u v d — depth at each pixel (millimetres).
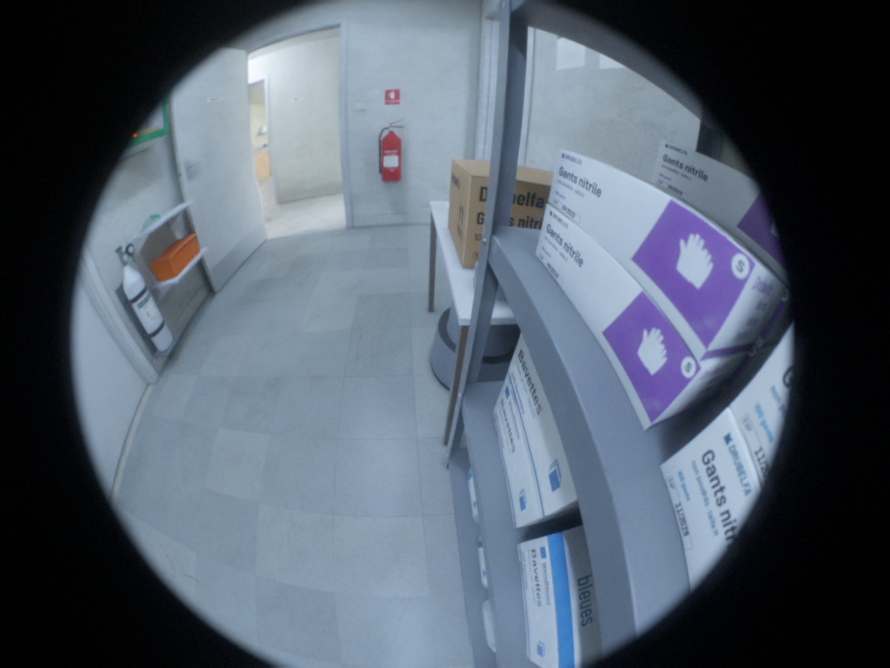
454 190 718
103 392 603
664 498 107
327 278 1743
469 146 1907
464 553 620
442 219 945
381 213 2303
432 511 802
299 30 865
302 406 1066
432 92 1532
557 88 635
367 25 978
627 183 137
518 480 398
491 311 483
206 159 1130
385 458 937
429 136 1828
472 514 712
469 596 515
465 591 529
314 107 2340
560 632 163
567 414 181
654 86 253
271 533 668
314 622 452
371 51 1187
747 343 99
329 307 1526
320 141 2722
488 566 349
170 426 870
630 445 139
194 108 764
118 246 647
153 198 839
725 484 64
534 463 340
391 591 584
